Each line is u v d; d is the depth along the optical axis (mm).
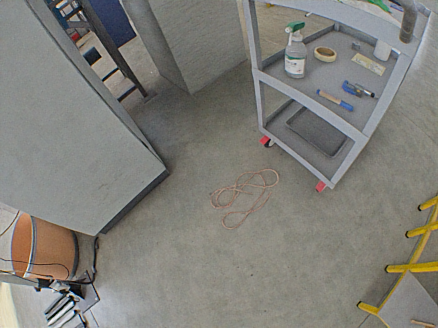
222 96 1290
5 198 397
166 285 824
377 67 571
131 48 2243
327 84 569
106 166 712
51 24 331
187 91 1358
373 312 457
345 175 880
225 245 863
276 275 758
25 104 330
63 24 705
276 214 878
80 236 1042
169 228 953
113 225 1015
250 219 894
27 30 209
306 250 776
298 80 599
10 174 385
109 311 791
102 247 976
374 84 535
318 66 619
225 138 1123
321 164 798
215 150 1101
